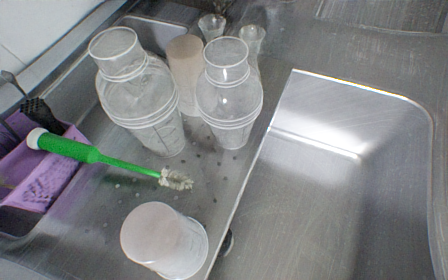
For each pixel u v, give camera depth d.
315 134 0.593
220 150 0.381
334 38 0.500
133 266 0.305
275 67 0.464
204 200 0.342
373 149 0.536
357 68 0.453
